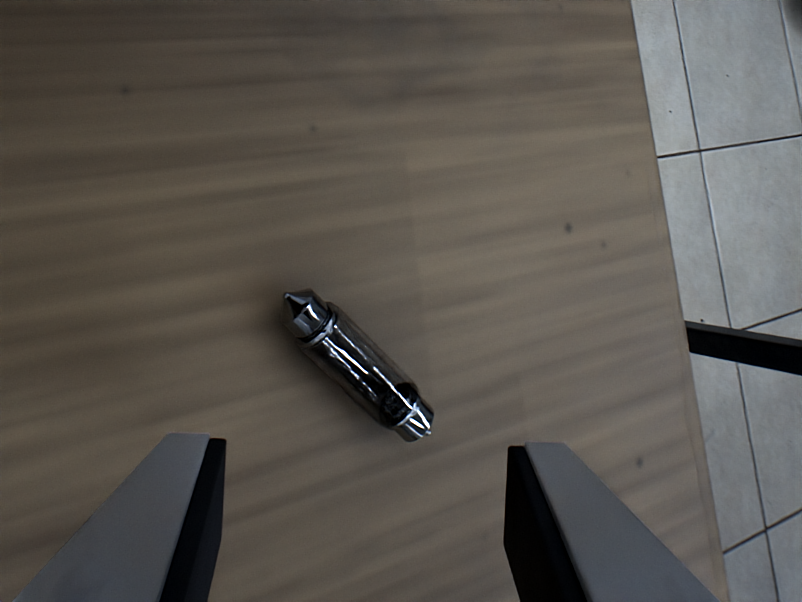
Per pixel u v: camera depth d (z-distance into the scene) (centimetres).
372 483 12.8
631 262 16.4
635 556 7.5
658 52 138.0
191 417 11.7
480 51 15.6
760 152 146.0
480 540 13.6
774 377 136.1
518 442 14.3
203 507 8.0
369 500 12.7
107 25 12.2
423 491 13.2
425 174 14.4
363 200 13.7
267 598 11.7
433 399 13.6
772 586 126.5
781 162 148.4
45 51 11.7
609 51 17.3
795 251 145.3
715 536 16.1
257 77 13.2
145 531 7.5
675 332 16.7
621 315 16.0
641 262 16.6
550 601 7.4
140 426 11.3
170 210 12.1
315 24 14.0
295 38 13.7
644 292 16.5
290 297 12.2
